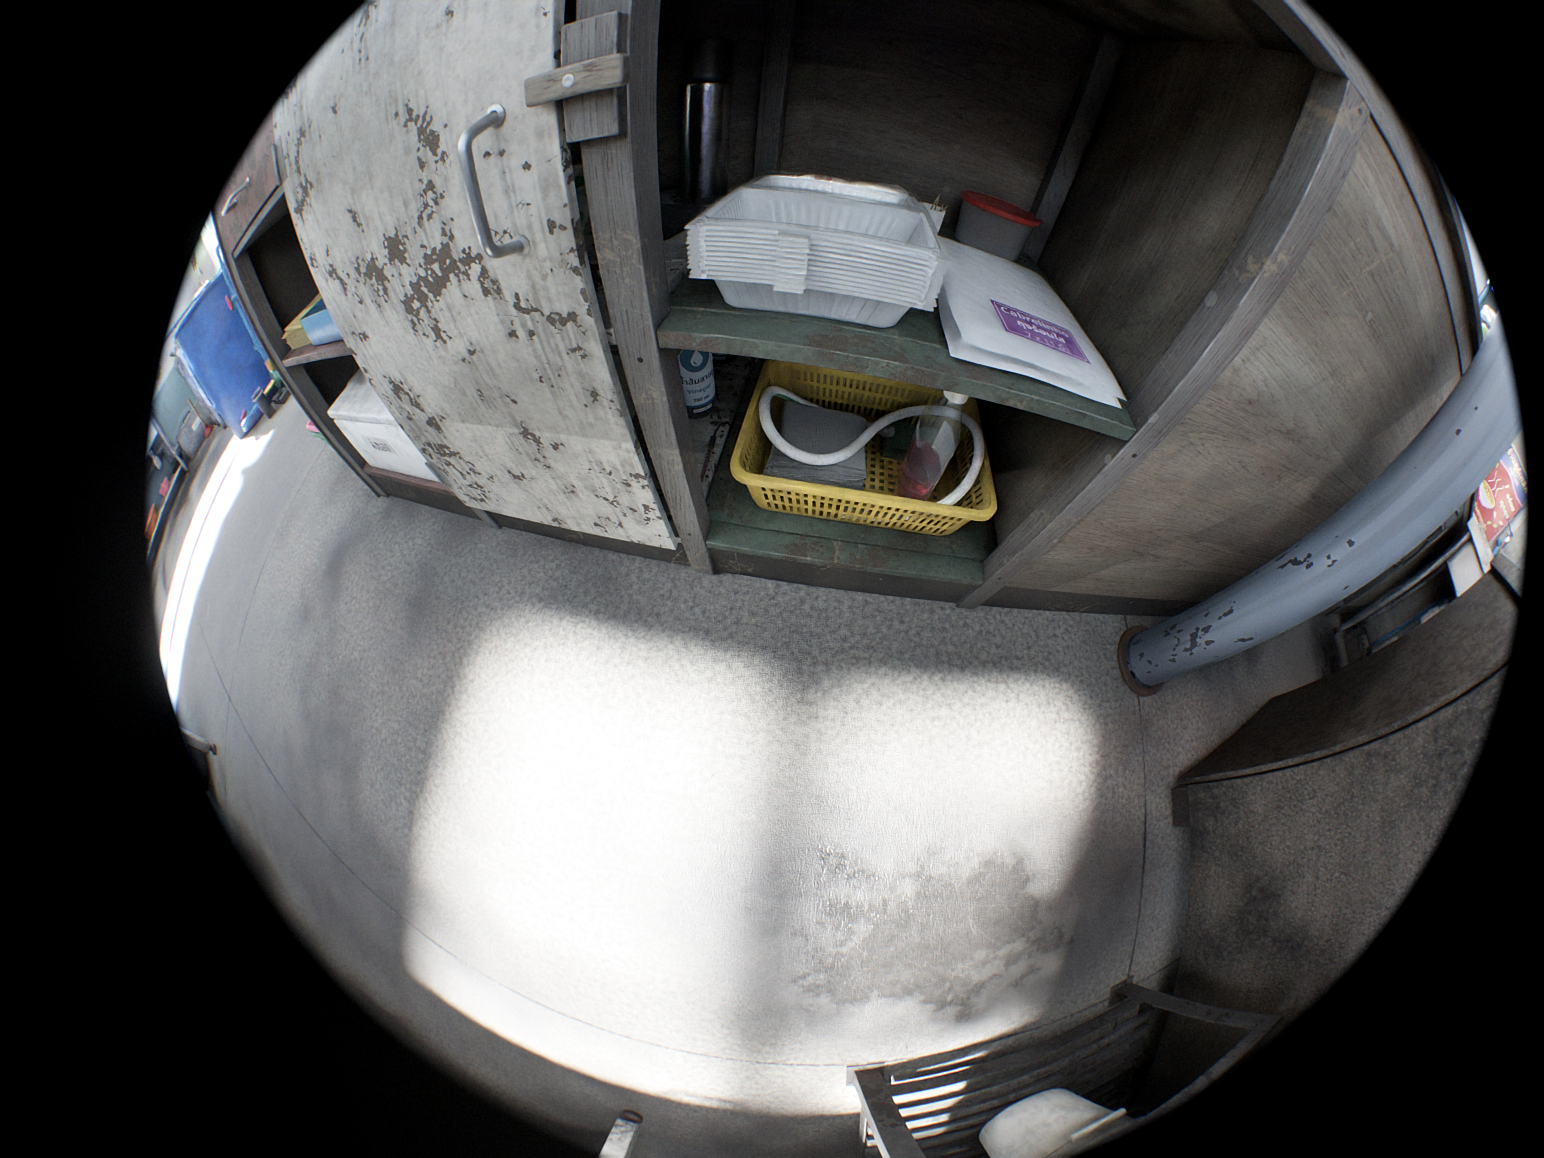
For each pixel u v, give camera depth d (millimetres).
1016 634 676
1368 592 655
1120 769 537
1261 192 139
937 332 325
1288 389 218
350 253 134
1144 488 376
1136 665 631
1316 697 384
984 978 314
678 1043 192
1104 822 478
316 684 308
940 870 436
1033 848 457
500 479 443
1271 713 498
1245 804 317
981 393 301
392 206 122
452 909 217
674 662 568
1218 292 196
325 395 365
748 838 439
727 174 450
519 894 292
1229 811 342
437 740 387
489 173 136
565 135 135
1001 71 331
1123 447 325
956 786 516
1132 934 328
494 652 503
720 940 336
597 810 415
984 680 621
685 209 410
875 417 733
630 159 161
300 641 327
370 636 426
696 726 520
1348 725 204
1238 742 478
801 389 697
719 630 609
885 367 292
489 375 287
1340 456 251
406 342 239
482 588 556
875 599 680
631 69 114
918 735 559
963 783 519
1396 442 182
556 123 123
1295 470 297
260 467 451
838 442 632
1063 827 477
